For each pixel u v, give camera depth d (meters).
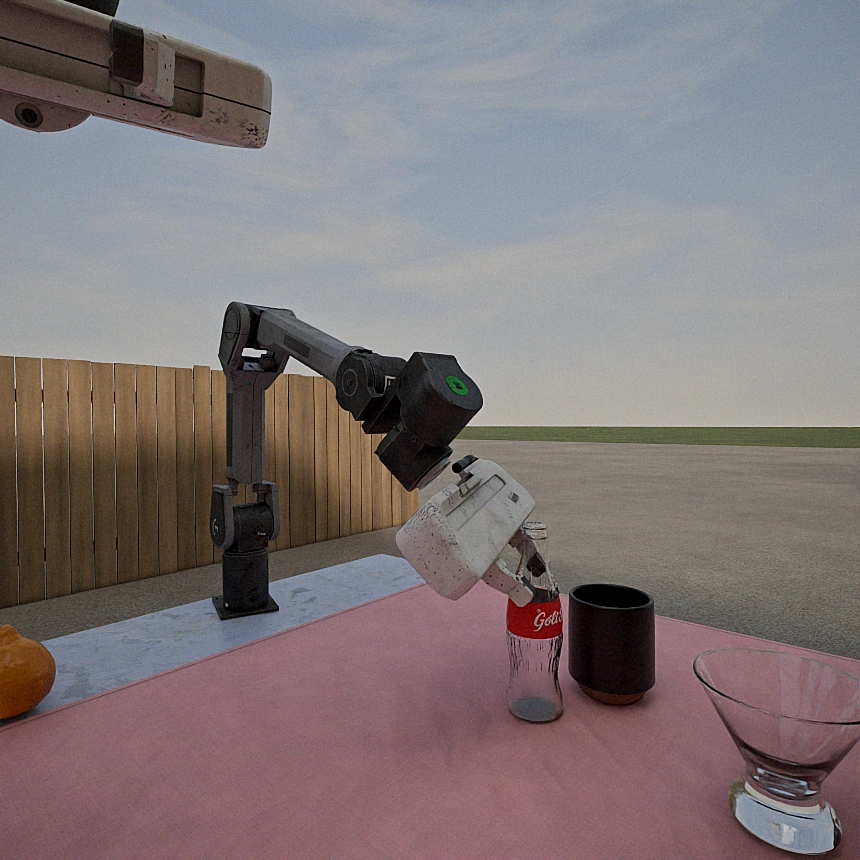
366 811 0.383
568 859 0.340
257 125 0.267
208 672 0.598
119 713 0.515
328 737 0.473
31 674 0.503
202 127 0.256
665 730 0.479
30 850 0.351
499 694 0.544
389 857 0.343
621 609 0.507
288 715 0.509
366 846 0.352
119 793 0.404
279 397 5.155
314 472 5.470
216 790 0.406
